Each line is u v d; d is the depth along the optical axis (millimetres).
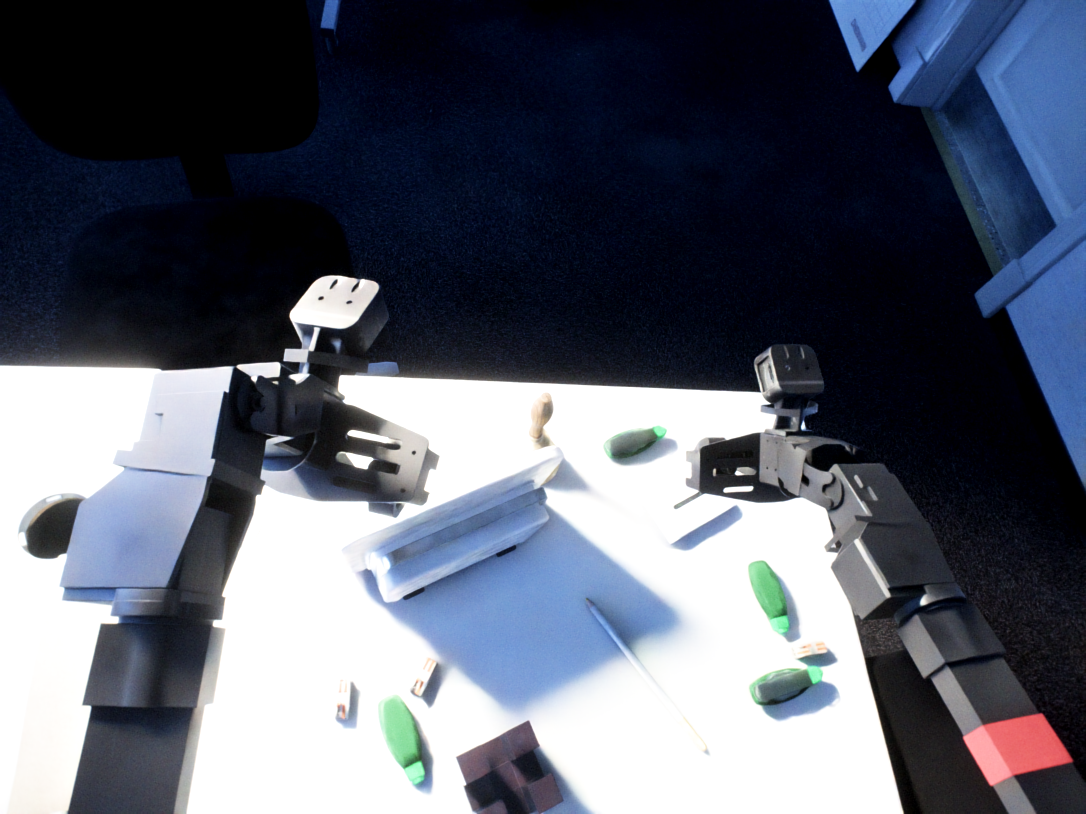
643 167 2242
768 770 751
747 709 779
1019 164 2256
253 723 702
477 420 903
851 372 1963
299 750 696
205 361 1141
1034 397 1971
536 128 2256
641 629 804
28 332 1652
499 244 1998
